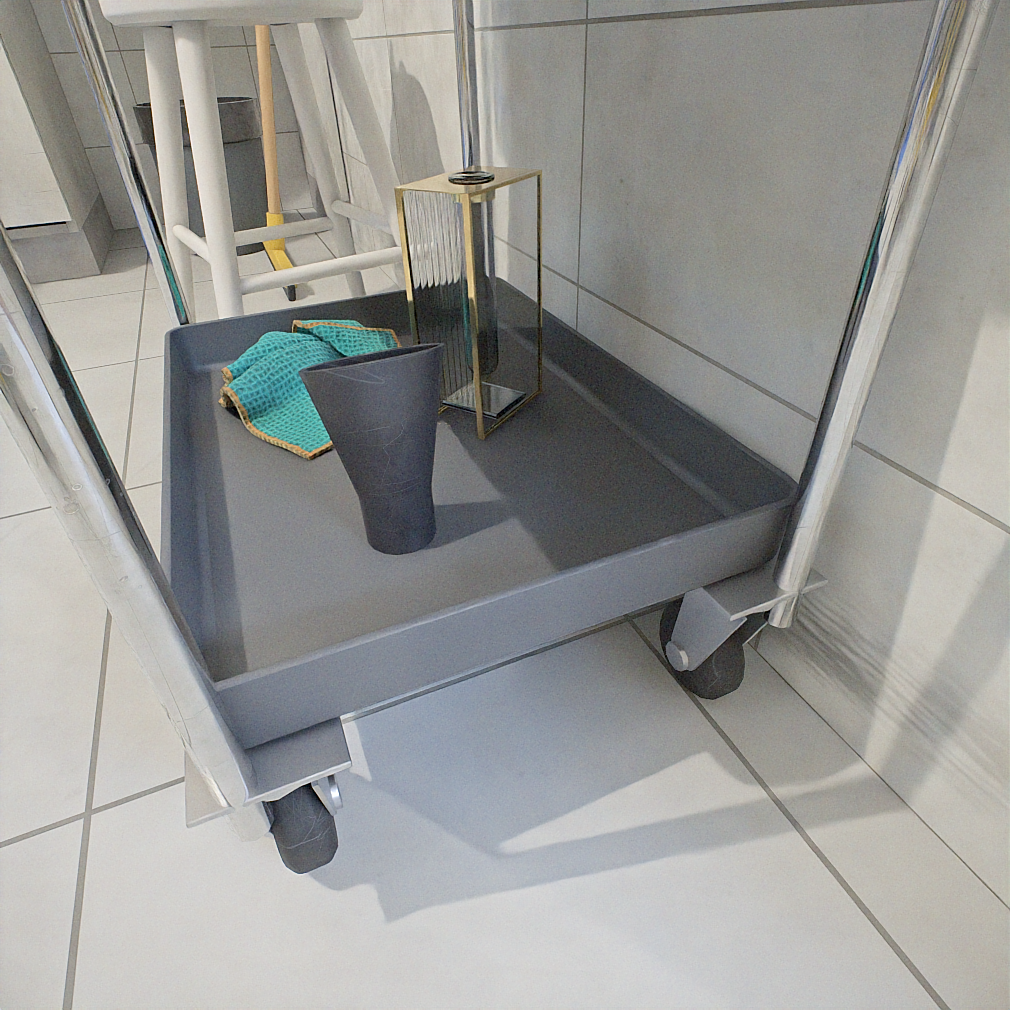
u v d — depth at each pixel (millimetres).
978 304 282
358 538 410
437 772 423
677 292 472
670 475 457
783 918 347
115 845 391
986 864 353
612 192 516
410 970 333
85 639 530
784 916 348
